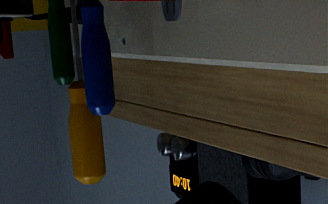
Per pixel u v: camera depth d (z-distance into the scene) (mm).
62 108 1721
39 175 1835
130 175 1365
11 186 1802
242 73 519
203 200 97
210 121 580
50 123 1827
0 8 383
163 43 542
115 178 1448
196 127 603
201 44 486
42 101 1806
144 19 567
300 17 378
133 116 733
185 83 609
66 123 1710
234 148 549
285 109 476
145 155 1277
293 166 478
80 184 1686
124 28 610
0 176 1783
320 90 438
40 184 1840
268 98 493
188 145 820
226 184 766
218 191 103
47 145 1832
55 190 1865
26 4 405
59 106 1742
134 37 592
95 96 494
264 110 500
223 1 449
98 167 547
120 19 615
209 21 470
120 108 764
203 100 583
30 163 1817
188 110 612
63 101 1703
